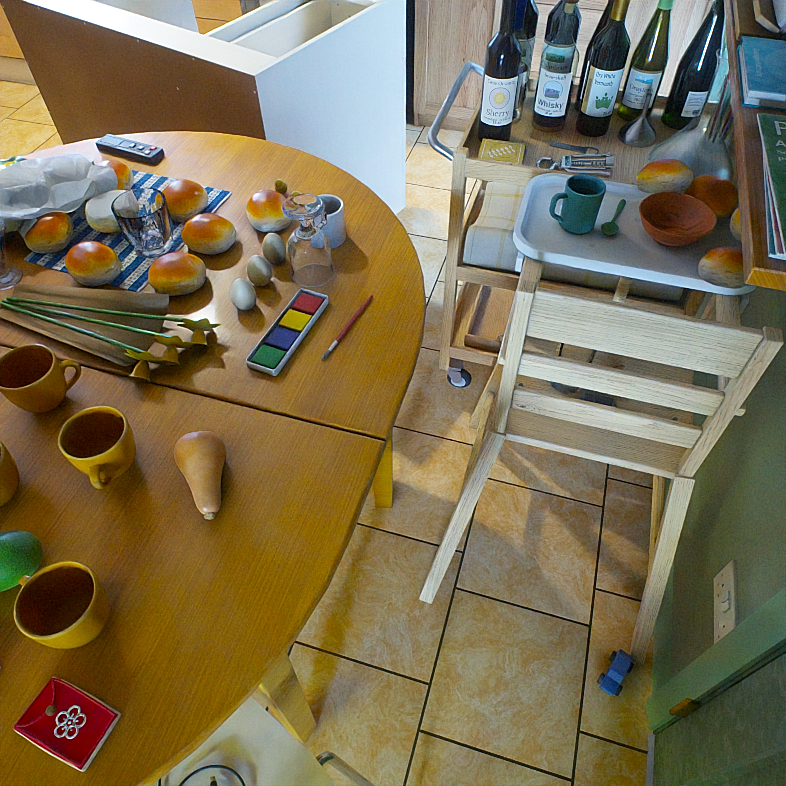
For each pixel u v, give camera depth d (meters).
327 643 1.455
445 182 2.638
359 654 1.439
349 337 1.049
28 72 3.179
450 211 1.429
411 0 2.701
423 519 1.654
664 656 1.357
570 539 1.615
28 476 0.882
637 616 1.490
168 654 0.729
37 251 1.173
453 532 1.333
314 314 1.071
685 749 1.138
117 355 1.017
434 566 1.420
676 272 1.080
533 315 0.915
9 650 0.732
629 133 1.398
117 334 1.053
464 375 1.880
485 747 1.318
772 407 1.107
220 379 0.992
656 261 1.125
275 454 0.903
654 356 0.907
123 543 0.817
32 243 1.159
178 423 0.939
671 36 2.342
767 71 0.822
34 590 0.713
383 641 1.457
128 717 0.687
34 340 1.049
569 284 1.546
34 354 0.944
